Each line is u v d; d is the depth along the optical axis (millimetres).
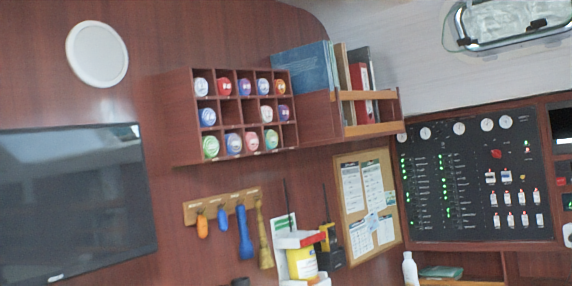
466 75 1862
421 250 2263
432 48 1861
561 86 1731
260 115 1478
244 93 1450
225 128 1365
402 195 2303
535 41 1678
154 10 1381
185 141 1323
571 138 1861
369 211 2096
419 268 2398
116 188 1128
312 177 1839
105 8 1266
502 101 2053
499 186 2043
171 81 1335
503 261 2063
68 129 1059
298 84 1667
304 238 1587
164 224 1328
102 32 1240
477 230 2110
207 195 1451
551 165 1925
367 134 1660
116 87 1265
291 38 1837
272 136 1546
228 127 1374
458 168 2134
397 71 1979
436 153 2184
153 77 1354
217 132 1363
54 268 1004
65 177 1042
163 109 1363
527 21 1683
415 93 1999
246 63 1639
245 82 1456
